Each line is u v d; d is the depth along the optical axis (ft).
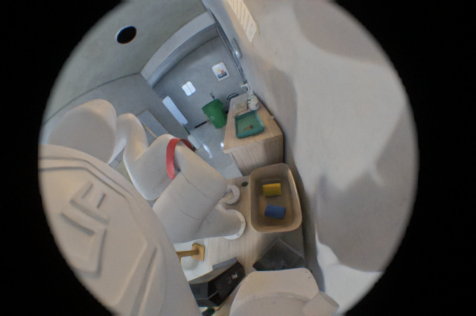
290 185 0.933
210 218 0.615
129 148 0.512
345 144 0.195
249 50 0.817
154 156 0.471
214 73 7.335
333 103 0.194
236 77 7.652
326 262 0.203
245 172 1.770
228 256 0.828
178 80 7.679
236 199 1.223
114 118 0.264
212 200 0.451
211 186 0.439
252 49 0.702
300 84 0.350
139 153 0.527
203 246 3.073
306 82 0.293
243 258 0.757
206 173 0.447
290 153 1.022
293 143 0.834
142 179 0.434
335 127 0.230
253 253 0.760
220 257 0.846
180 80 7.711
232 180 1.541
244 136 1.293
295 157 0.869
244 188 1.358
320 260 0.269
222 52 5.601
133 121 0.568
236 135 1.283
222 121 8.763
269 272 0.262
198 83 8.194
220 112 8.162
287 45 0.229
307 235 0.594
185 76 7.418
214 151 7.080
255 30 0.341
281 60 0.377
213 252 0.917
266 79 0.887
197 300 0.184
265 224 0.914
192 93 9.173
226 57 6.013
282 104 0.775
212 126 10.467
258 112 1.591
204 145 8.407
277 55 0.377
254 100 1.518
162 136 0.525
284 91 0.599
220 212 0.732
